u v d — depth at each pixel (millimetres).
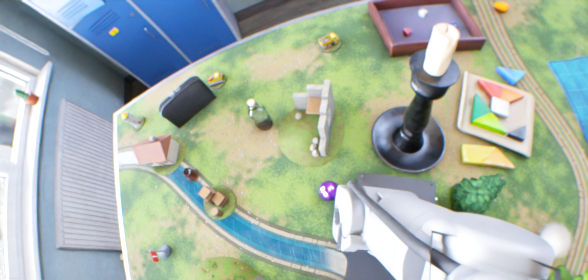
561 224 315
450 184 437
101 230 1430
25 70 948
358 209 225
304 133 529
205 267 618
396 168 465
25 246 1000
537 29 292
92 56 1417
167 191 664
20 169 1007
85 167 1346
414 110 337
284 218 561
